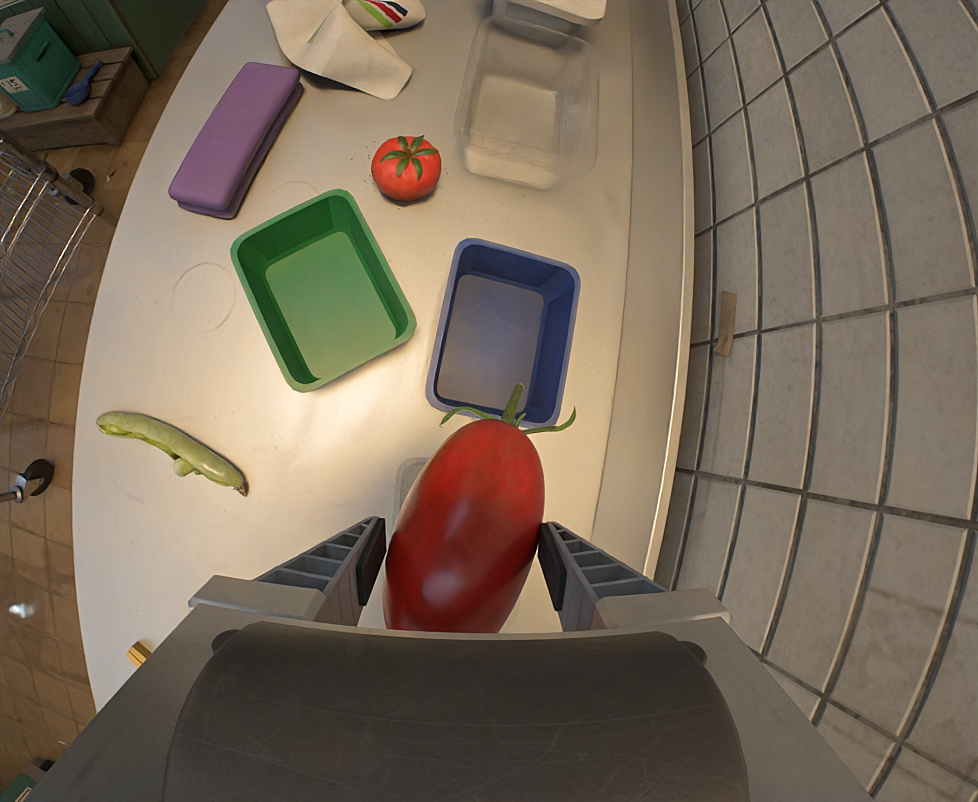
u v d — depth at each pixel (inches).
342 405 12.93
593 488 14.59
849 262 6.68
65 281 37.47
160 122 11.18
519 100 13.91
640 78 14.14
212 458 11.49
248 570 12.34
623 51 14.90
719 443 10.64
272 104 10.89
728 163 10.71
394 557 4.64
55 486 37.69
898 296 5.50
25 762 32.72
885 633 4.80
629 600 2.88
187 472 11.47
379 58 11.58
